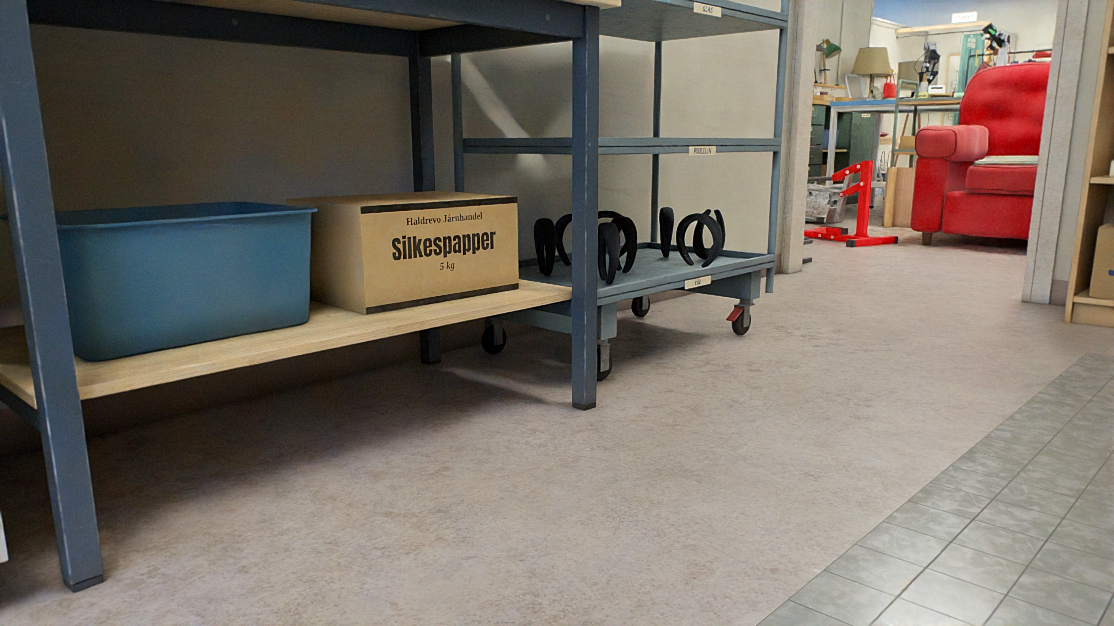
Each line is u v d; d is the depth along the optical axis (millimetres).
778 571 1103
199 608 1019
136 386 1114
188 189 1687
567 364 2133
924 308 2837
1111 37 2431
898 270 3673
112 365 1166
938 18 12264
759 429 1648
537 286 1796
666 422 1690
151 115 1614
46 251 972
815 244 4609
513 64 2284
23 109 934
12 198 945
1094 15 2681
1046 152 2828
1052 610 1010
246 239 1311
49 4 1401
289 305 1394
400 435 1619
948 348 2288
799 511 1282
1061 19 2736
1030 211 4166
